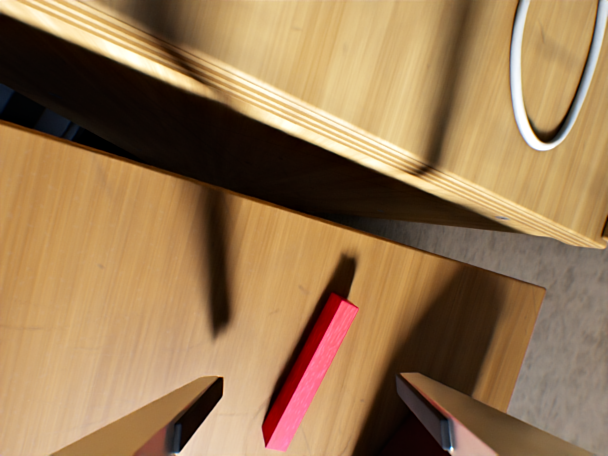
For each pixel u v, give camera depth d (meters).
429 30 0.090
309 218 0.106
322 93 0.081
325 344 0.105
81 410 0.088
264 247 0.101
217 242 0.095
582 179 0.132
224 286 0.098
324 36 0.078
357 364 0.125
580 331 0.181
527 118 0.113
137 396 0.093
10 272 0.076
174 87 0.104
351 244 0.114
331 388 0.121
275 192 0.416
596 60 0.118
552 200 0.126
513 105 0.107
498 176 0.111
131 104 0.146
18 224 0.076
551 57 0.112
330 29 0.079
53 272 0.080
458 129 0.101
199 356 0.099
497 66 0.103
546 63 0.112
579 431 0.170
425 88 0.093
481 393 0.160
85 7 0.061
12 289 0.077
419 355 0.138
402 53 0.088
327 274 0.112
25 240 0.077
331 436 0.125
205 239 0.094
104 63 0.100
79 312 0.084
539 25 0.108
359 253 0.116
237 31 0.070
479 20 0.097
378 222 0.433
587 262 0.187
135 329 0.090
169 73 0.092
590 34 0.119
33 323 0.080
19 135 0.073
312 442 0.122
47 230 0.078
